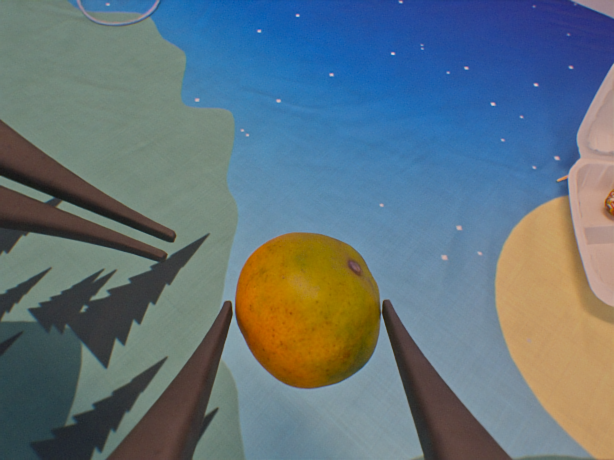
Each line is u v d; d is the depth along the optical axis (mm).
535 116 573
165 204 492
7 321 419
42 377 393
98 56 620
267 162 526
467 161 532
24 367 397
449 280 449
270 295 179
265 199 498
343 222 484
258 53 631
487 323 426
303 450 366
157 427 125
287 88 594
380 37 654
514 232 481
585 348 415
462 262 460
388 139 549
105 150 531
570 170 489
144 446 119
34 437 368
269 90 591
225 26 662
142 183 507
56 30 648
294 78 604
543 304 437
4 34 641
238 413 380
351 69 616
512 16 686
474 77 611
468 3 702
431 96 590
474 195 506
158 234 192
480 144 547
